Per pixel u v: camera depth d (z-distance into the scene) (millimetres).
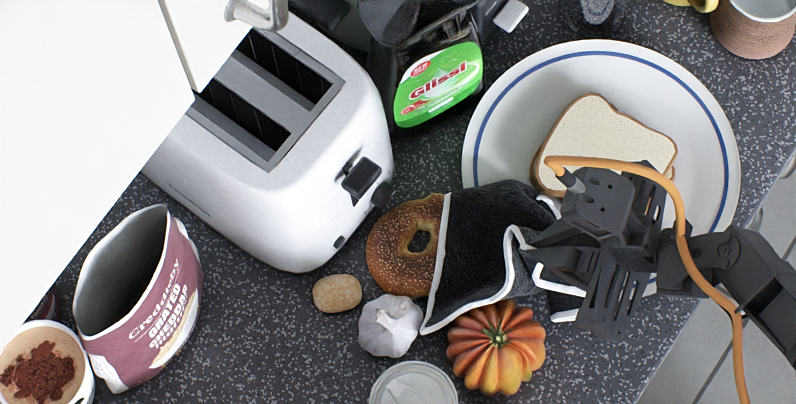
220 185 1323
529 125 1502
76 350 1371
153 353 1379
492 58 1537
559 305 1410
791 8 1521
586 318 1263
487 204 1439
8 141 777
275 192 1299
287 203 1308
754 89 1514
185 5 873
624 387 1414
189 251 1386
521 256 1387
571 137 1467
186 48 906
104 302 1389
